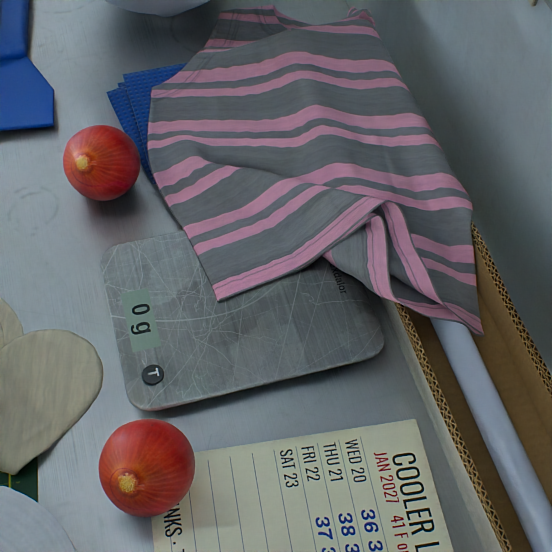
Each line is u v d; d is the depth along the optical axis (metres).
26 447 0.681
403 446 0.699
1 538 0.423
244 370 0.718
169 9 0.917
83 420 0.710
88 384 0.726
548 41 0.756
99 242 0.811
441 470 0.692
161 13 0.934
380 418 0.716
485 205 0.956
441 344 0.737
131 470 0.605
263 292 0.762
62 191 0.844
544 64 0.771
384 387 0.732
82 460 0.691
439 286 0.748
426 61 1.029
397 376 0.738
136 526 0.662
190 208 0.821
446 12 0.946
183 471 0.625
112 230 0.819
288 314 0.749
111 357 0.743
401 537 0.658
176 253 0.783
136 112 0.888
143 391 0.706
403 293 0.736
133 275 0.769
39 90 0.905
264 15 0.987
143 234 0.817
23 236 0.813
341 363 0.725
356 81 0.881
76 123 0.895
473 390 0.699
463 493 0.679
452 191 0.793
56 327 0.759
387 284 0.722
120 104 0.899
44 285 0.783
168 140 0.861
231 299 0.757
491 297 0.761
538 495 0.648
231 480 0.681
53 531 0.426
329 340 0.736
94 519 0.664
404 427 0.709
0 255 0.800
